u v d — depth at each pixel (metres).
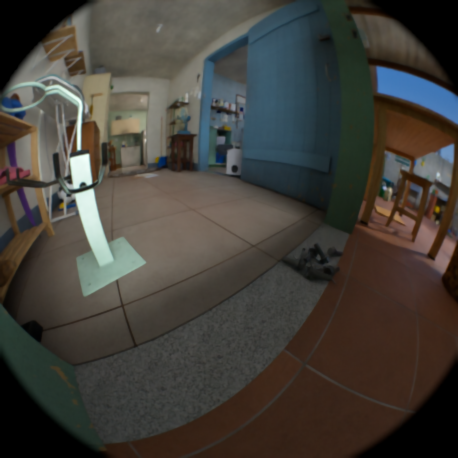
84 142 1.010
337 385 0.100
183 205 0.788
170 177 1.714
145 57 1.312
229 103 2.912
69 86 0.236
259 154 1.237
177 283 0.316
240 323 0.237
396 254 0.411
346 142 0.477
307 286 0.318
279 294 0.301
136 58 1.244
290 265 0.391
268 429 0.061
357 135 0.424
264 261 0.407
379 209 1.122
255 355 0.180
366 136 0.393
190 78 1.877
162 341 0.187
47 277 0.203
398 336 0.124
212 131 2.618
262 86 0.967
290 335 0.209
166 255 0.402
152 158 3.234
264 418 0.079
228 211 0.737
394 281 0.278
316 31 0.299
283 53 0.630
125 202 0.819
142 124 4.703
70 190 0.155
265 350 0.187
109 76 1.094
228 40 1.026
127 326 0.195
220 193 1.048
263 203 0.896
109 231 0.490
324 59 0.427
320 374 0.130
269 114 1.022
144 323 0.210
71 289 0.214
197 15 0.548
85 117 0.760
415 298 0.184
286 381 0.132
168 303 0.263
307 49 0.463
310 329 0.215
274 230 0.580
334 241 0.517
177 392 0.112
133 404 0.071
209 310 0.273
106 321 0.187
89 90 1.003
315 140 0.764
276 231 0.573
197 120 2.053
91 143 1.081
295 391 0.113
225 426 0.069
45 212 0.333
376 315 0.200
